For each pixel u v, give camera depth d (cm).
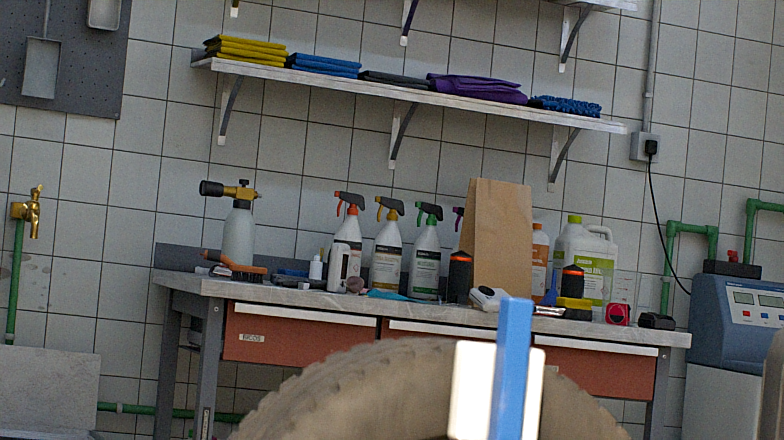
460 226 566.0
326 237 550.2
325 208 549.9
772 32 605.9
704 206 597.4
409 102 559.0
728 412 557.2
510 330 196.8
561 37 576.8
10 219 515.7
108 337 526.7
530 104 553.8
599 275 556.0
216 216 537.6
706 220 597.8
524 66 572.7
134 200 528.6
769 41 605.3
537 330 501.8
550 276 577.5
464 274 526.5
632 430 589.5
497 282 534.0
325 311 483.8
